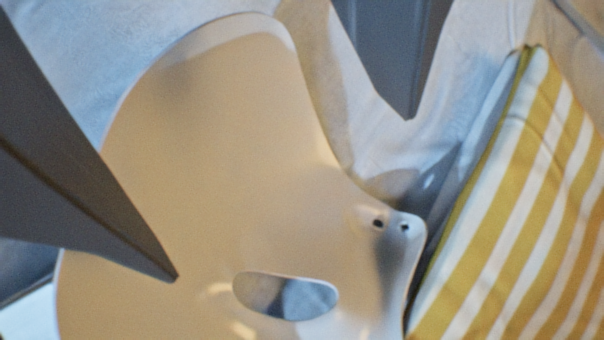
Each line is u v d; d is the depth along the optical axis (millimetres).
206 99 174
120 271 138
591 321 225
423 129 230
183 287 162
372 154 220
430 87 231
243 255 182
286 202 200
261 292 203
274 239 192
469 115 240
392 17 93
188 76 163
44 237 66
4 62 67
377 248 218
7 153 52
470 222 189
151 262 90
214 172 182
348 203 210
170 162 166
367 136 219
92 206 70
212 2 194
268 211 196
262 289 203
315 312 211
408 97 106
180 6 189
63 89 174
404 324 188
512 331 205
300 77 199
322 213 204
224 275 173
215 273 172
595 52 284
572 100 217
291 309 207
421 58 95
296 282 208
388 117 223
